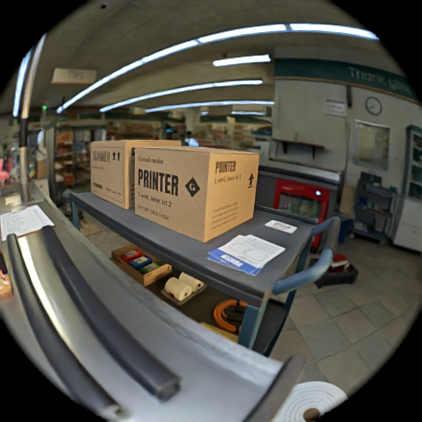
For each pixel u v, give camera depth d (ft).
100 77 16.903
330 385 1.264
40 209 2.168
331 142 9.963
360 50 6.969
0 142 19.587
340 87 8.769
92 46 9.536
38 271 1.092
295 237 1.807
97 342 0.732
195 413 0.474
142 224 1.871
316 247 7.412
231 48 11.676
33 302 0.672
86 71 9.903
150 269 3.019
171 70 17.116
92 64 12.923
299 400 1.192
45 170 9.214
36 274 1.055
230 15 7.315
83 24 6.379
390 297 4.402
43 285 0.982
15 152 21.504
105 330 0.679
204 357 0.764
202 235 1.623
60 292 0.980
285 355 3.310
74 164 15.361
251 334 1.101
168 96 29.470
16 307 0.704
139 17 7.189
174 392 0.551
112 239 7.724
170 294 2.558
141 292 1.059
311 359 3.083
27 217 1.866
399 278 5.254
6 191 2.672
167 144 2.495
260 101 24.409
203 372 0.681
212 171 1.515
